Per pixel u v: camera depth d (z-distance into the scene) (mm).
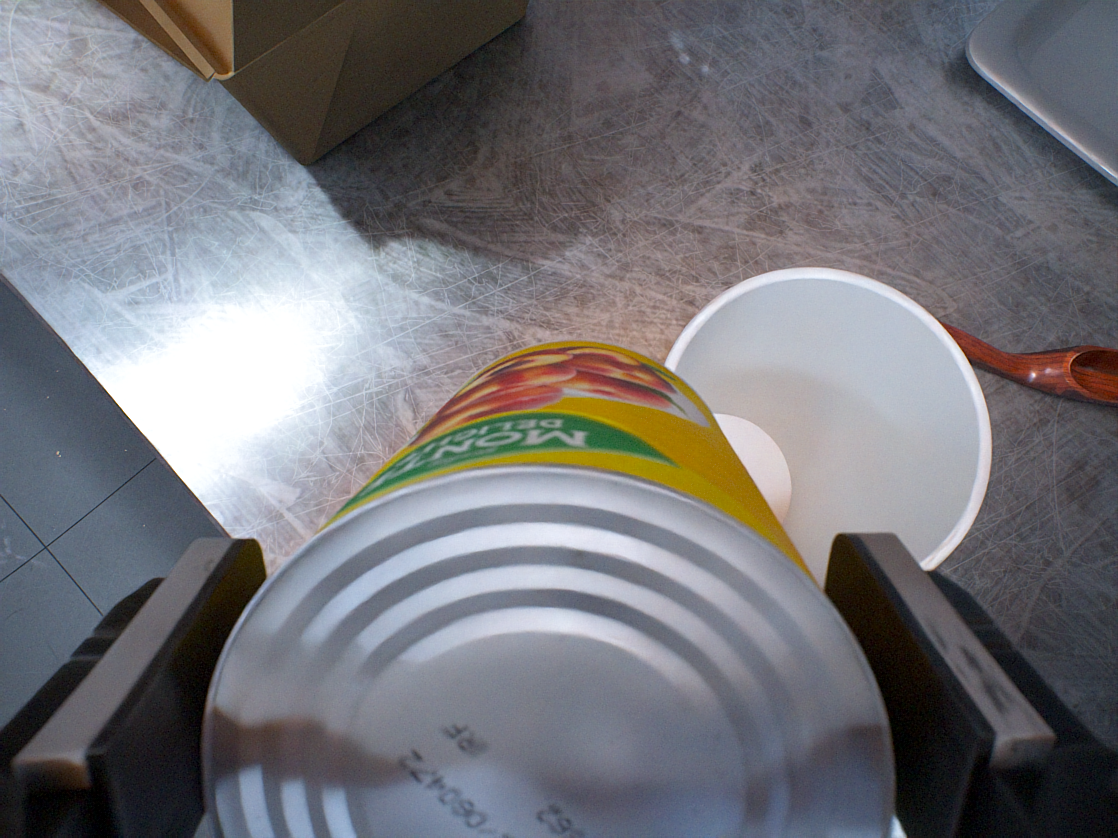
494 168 349
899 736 84
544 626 78
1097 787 63
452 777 83
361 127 348
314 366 324
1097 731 304
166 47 241
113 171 341
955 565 317
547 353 154
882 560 94
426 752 82
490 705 81
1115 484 328
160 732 75
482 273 337
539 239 342
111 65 353
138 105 349
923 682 79
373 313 331
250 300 330
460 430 98
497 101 357
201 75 253
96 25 357
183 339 324
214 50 355
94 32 356
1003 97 370
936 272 347
